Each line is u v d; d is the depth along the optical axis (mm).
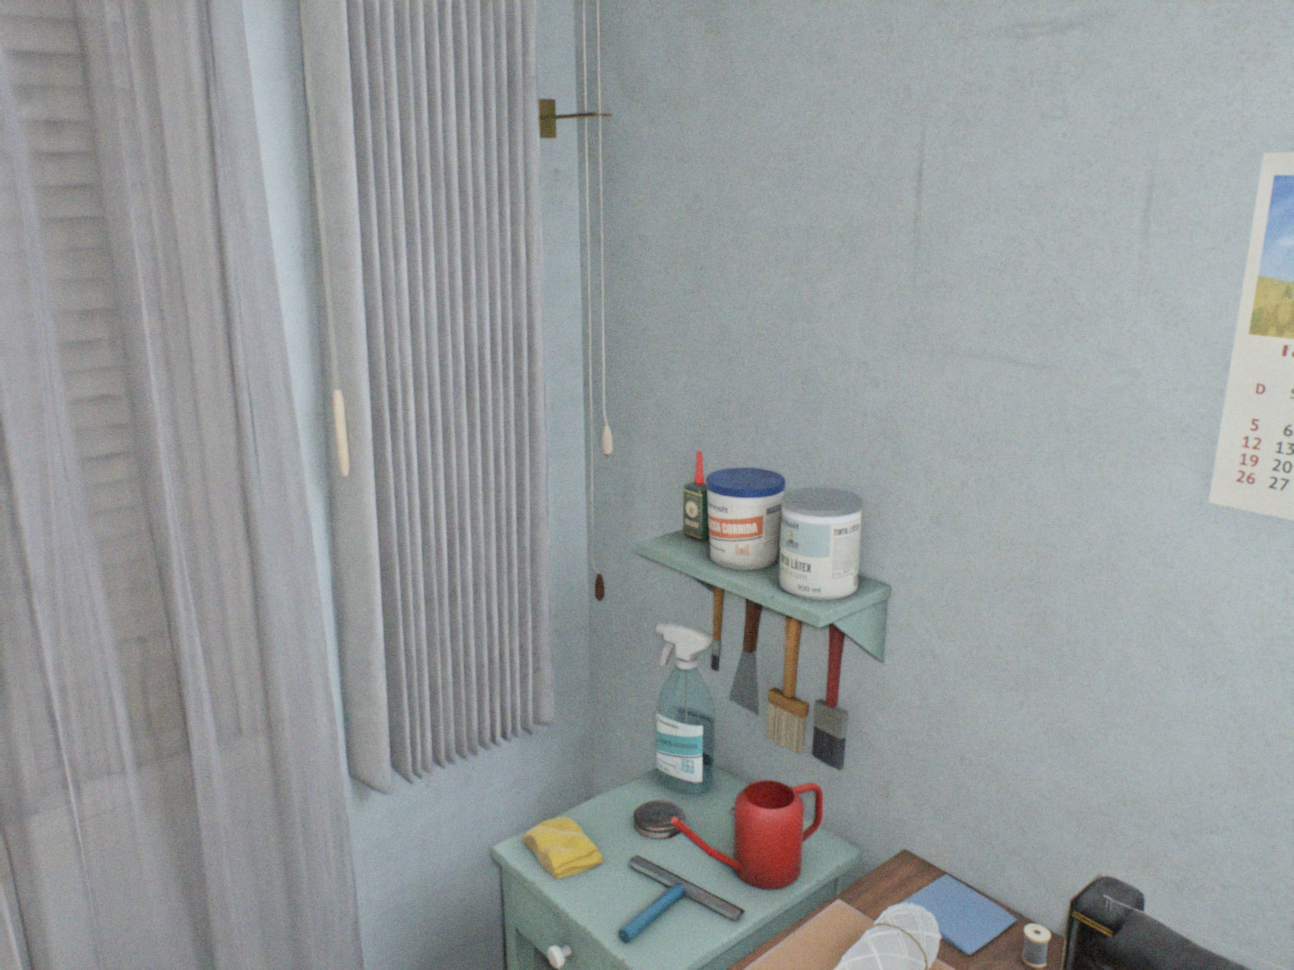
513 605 1737
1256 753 1082
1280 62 950
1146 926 957
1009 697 1299
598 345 1798
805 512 1330
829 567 1344
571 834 1495
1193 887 1162
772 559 1474
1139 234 1073
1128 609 1159
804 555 1347
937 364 1287
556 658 1949
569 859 1451
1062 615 1222
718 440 1613
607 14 1623
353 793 1721
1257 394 1012
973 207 1210
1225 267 1017
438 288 1517
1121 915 964
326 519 1586
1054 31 1100
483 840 1926
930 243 1262
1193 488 1080
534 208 1568
